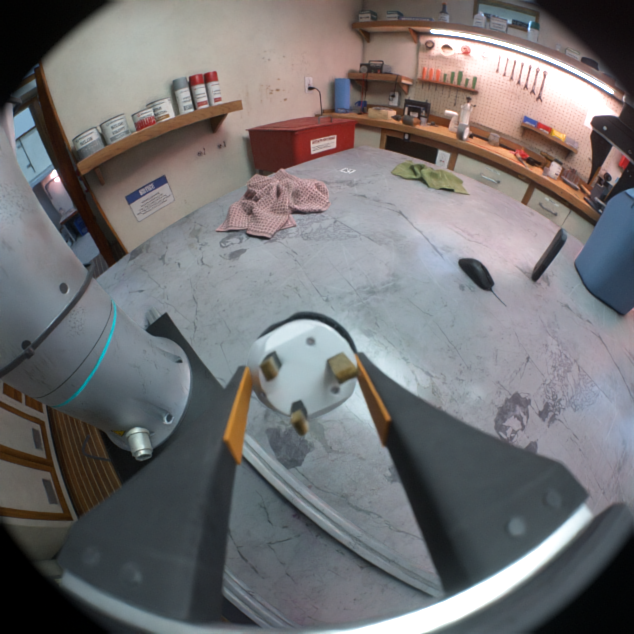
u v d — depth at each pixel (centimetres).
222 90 73.0
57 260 8.9
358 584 13.1
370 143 120.2
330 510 17.0
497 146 95.8
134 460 18.0
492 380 25.7
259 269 39.1
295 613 10.9
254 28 55.4
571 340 28.1
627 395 18.9
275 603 11.6
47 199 175.4
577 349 26.8
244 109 88.6
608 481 12.0
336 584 13.2
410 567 12.7
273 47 70.1
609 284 29.3
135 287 38.2
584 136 53.3
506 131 91.4
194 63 53.8
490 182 89.7
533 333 29.6
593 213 54.1
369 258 40.2
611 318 30.3
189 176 91.8
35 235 6.7
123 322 16.4
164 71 47.9
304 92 105.0
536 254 43.3
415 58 90.7
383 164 74.6
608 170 53.1
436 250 41.9
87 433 82.9
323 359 8.8
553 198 69.3
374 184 61.3
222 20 43.5
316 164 73.7
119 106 45.2
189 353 26.5
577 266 39.9
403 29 72.4
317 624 10.0
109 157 46.2
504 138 96.1
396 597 11.6
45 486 43.3
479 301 33.9
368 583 13.1
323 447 22.5
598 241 30.6
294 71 89.5
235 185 116.4
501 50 51.7
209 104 71.3
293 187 51.2
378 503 18.6
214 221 50.8
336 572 14.1
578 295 34.9
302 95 105.8
